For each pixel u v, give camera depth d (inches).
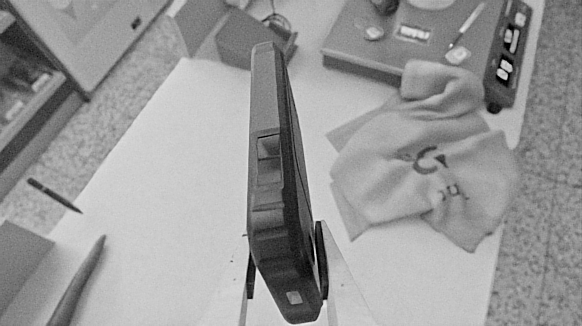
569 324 50.26
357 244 21.23
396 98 25.23
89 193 23.75
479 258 20.48
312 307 4.81
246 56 26.67
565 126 65.09
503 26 26.27
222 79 27.74
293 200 4.25
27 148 65.40
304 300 4.59
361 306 3.73
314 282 4.66
